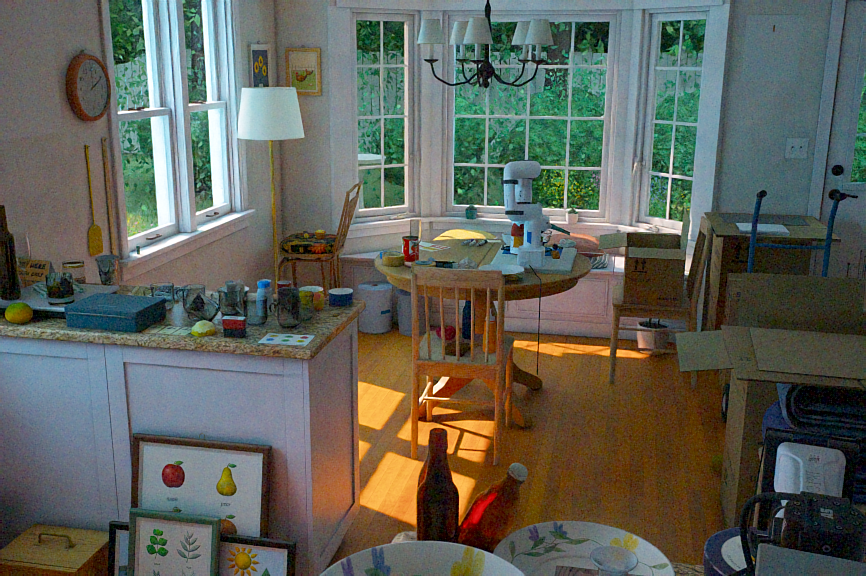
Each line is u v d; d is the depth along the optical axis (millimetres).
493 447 4211
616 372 5211
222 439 2889
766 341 2909
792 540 687
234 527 2876
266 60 5665
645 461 4080
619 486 3843
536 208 4285
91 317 2886
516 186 4390
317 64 5789
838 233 5407
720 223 5119
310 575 2936
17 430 3043
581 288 5811
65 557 2893
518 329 5949
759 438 3189
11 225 3428
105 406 2939
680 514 3616
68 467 3038
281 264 5688
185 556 2869
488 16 4247
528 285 4066
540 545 1549
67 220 3766
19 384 2997
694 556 3317
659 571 1461
